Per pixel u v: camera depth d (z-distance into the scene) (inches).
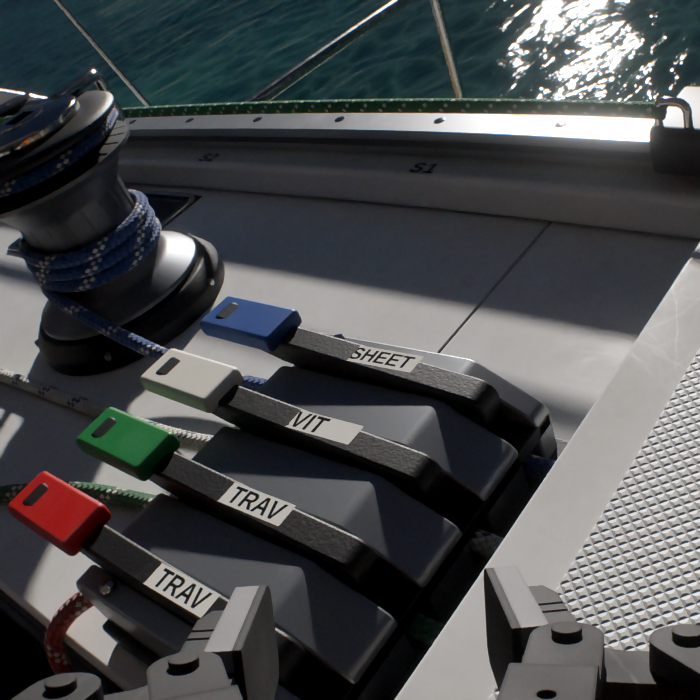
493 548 12.69
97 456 14.30
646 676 4.76
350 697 10.98
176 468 13.57
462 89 68.03
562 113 18.45
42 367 22.84
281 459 13.63
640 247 18.86
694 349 13.43
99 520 13.04
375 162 23.41
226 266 23.90
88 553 12.81
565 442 14.36
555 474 12.33
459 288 19.65
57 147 18.17
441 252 21.06
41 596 16.02
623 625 10.17
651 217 18.62
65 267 20.46
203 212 27.30
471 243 20.98
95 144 19.49
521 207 20.74
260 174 26.05
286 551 11.99
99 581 12.87
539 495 12.13
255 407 14.20
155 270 21.86
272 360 19.67
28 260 20.63
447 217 22.29
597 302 17.81
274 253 23.61
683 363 13.27
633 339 16.63
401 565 11.86
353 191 24.06
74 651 16.34
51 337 22.12
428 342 18.45
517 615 5.49
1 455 20.18
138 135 30.89
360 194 23.98
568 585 10.82
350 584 11.68
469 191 21.37
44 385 21.30
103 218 20.52
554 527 11.63
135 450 13.80
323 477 12.94
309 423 13.49
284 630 11.14
